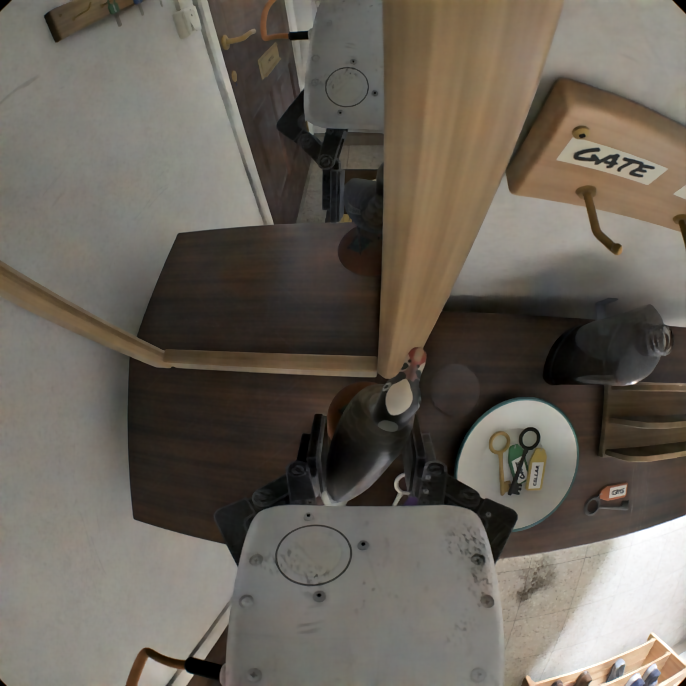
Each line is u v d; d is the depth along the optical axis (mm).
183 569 629
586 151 98
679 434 333
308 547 111
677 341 358
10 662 134
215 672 76
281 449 405
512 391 384
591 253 232
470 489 149
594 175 112
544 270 290
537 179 127
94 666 274
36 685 148
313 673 67
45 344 333
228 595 845
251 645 76
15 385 280
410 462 172
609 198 125
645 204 119
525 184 133
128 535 469
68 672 218
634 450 323
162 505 414
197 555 704
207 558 753
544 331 387
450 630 78
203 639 633
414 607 86
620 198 122
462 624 79
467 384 391
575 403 373
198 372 426
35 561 256
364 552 109
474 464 368
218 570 805
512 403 355
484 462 373
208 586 732
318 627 81
